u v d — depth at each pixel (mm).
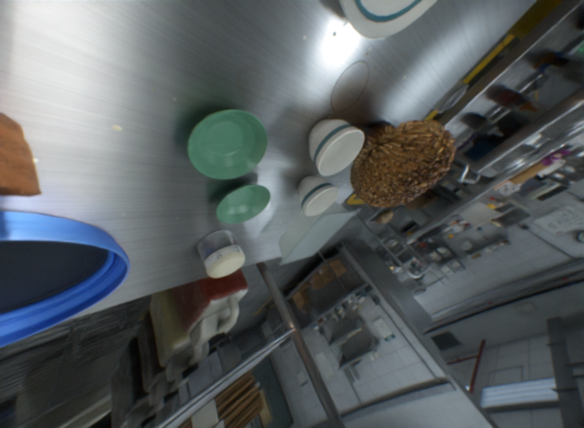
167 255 357
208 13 172
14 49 151
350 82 283
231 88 213
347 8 204
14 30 147
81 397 1258
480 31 351
